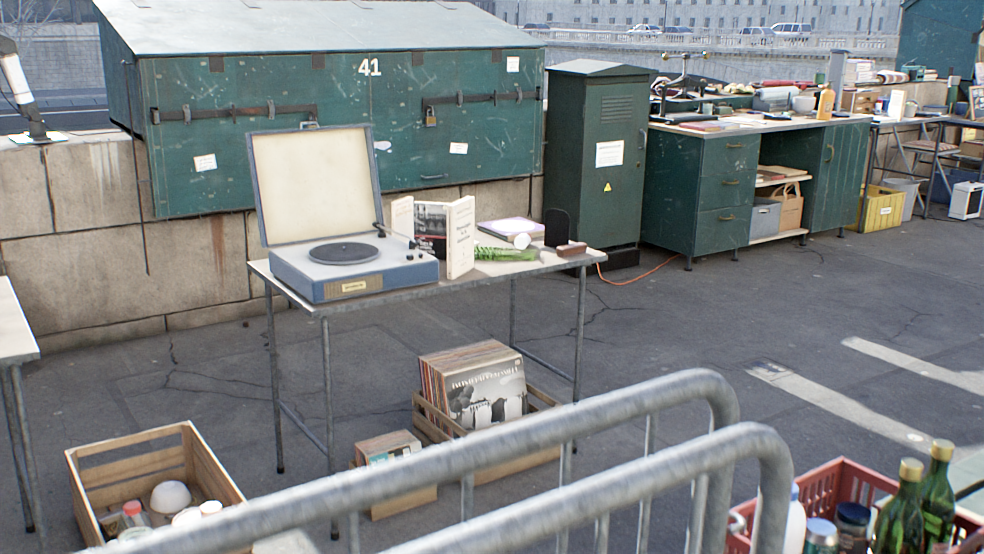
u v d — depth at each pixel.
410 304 4.393
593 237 4.834
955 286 4.809
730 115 5.367
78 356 3.710
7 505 2.639
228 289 4.107
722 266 5.097
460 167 4.390
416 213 2.630
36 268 3.618
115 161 3.674
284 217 2.555
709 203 4.857
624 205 4.898
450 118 4.280
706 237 4.921
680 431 3.155
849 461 1.738
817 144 5.313
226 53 3.599
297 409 3.273
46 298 3.672
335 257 2.373
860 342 4.001
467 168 4.415
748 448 0.906
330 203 2.631
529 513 0.764
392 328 4.076
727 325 4.182
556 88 4.722
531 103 4.525
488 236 2.935
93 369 3.586
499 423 2.766
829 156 5.346
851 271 5.043
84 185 3.633
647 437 1.042
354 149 2.667
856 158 5.507
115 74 3.857
